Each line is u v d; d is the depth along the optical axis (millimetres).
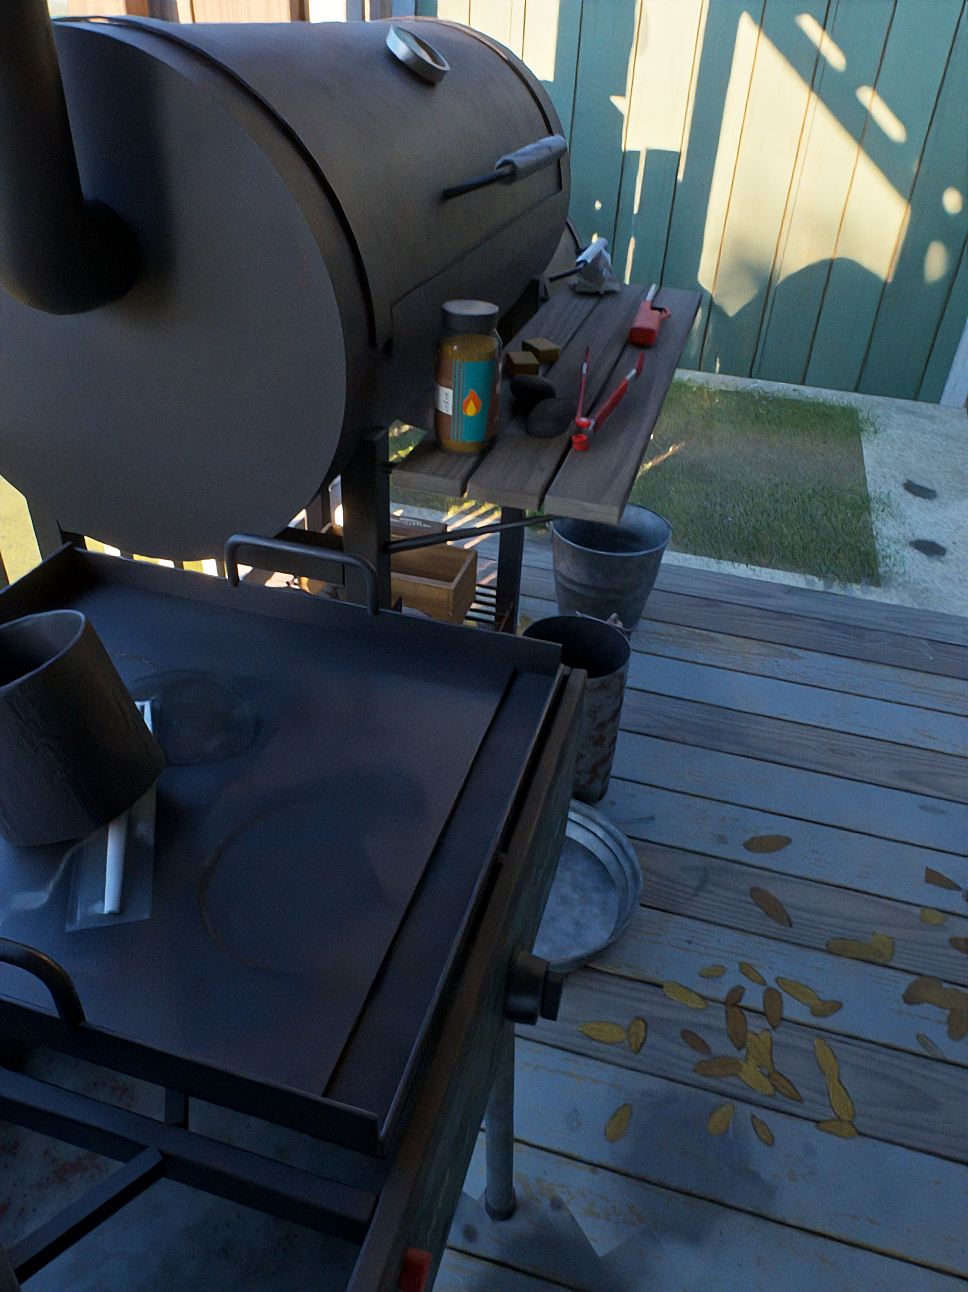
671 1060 1274
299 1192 362
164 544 934
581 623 1644
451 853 507
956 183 3133
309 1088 391
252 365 795
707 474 2876
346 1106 360
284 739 573
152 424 857
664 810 1672
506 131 1198
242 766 551
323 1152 545
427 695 615
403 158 898
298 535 1014
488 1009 483
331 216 749
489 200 1101
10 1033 407
